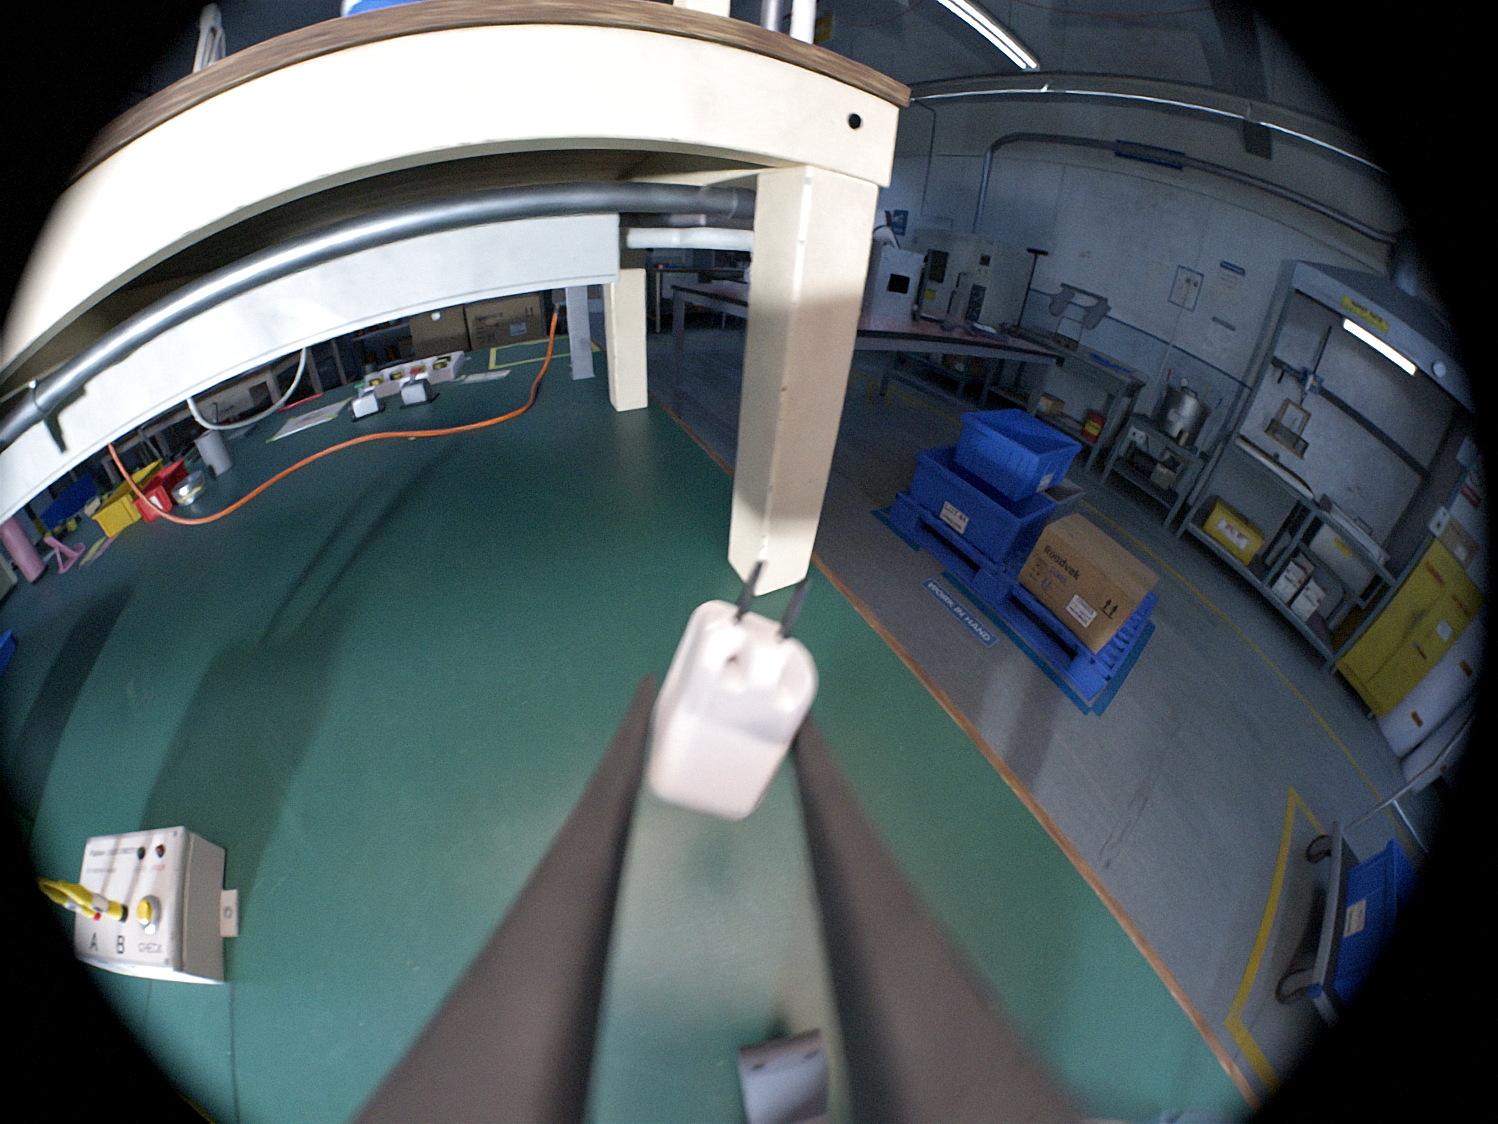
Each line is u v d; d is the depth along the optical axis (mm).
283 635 253
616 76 96
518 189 176
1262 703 969
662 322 5089
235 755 166
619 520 404
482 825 186
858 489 1975
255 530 356
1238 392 1620
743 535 325
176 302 89
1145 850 681
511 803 199
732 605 329
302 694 218
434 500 417
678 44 93
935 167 3165
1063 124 1847
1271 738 831
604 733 240
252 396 1498
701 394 2852
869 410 2874
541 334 2313
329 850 148
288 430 605
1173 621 1378
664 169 271
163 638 209
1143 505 2301
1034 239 2684
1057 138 1886
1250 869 509
